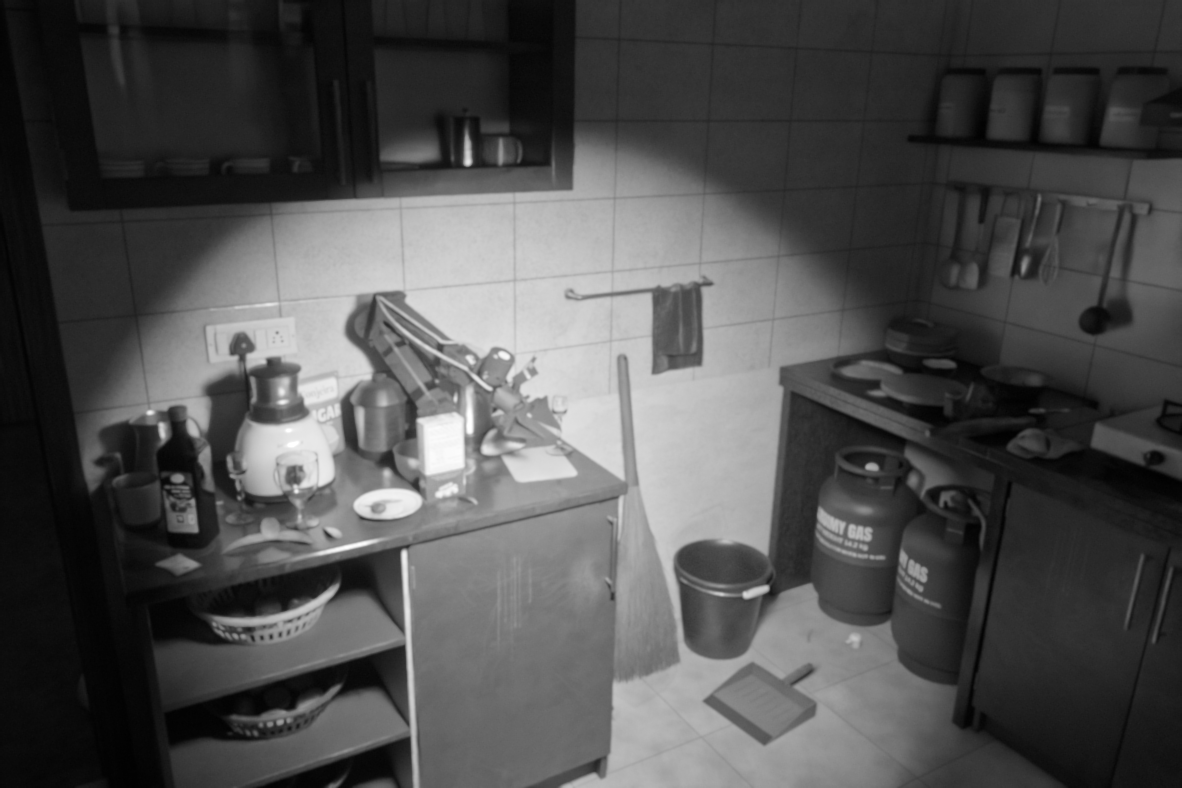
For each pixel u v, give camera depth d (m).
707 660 2.866
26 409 4.676
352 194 1.826
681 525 2.973
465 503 1.958
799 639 2.985
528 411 2.035
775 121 2.682
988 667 2.469
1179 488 2.107
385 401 2.117
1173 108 1.976
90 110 1.566
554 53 1.953
